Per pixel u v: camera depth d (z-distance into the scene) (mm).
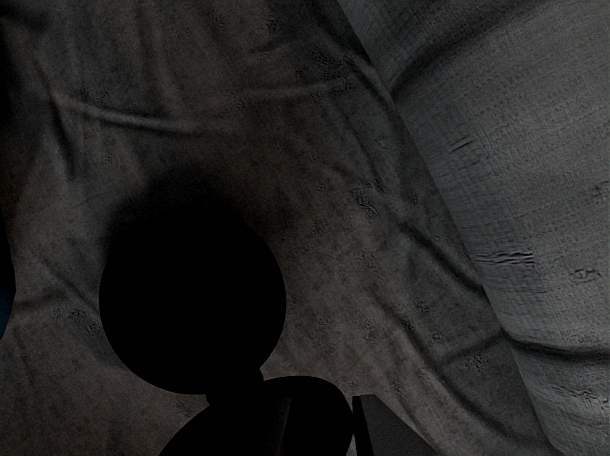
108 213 189
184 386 179
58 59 188
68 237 188
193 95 191
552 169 111
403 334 195
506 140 116
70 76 188
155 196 190
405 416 194
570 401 132
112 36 190
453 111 126
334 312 193
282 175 193
